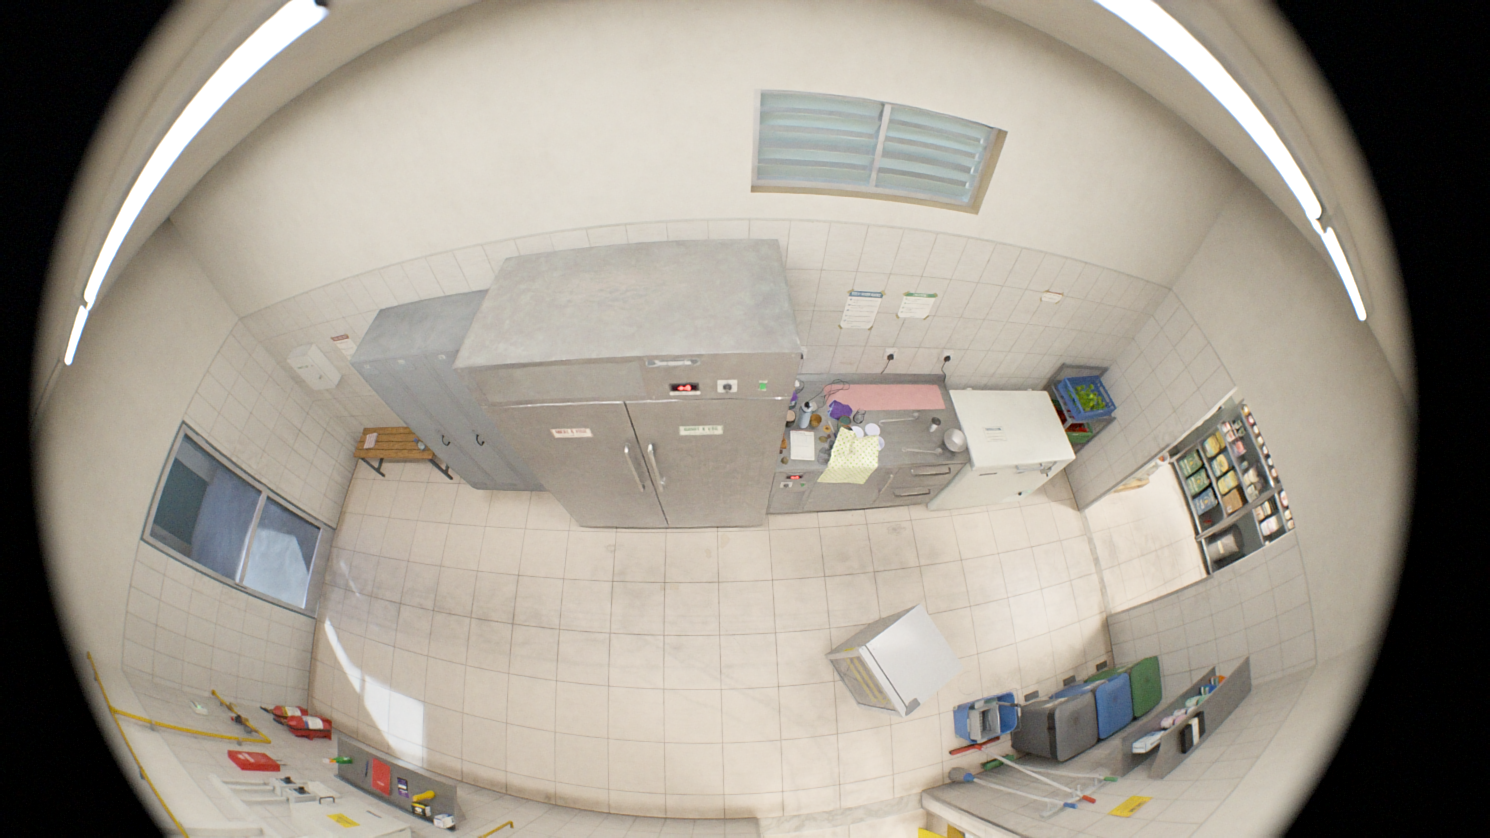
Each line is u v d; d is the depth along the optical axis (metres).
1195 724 0.793
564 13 0.976
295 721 1.424
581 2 0.949
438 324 1.956
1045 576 2.846
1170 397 2.040
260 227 1.314
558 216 1.776
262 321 1.912
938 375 2.850
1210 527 2.705
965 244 1.914
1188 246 1.543
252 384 2.037
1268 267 0.918
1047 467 2.627
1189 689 1.129
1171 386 2.023
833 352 2.681
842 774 2.162
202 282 1.339
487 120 1.301
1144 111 0.969
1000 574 2.901
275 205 1.252
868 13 1.002
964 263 2.023
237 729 0.895
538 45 1.069
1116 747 1.380
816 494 2.870
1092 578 2.772
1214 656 1.231
